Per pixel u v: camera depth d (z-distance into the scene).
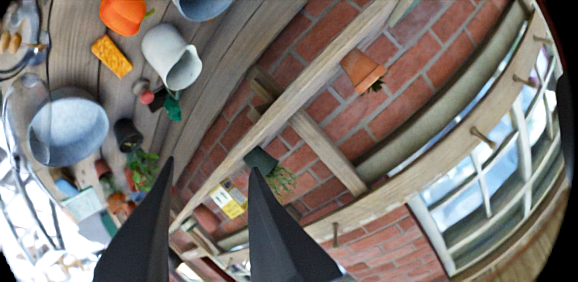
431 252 0.433
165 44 0.272
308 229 0.501
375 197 0.386
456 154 0.271
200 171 0.786
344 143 0.481
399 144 0.375
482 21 0.187
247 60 0.421
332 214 0.452
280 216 0.080
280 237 0.070
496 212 0.319
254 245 0.092
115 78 0.284
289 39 0.455
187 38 0.380
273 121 0.283
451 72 0.297
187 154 0.635
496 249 0.288
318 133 0.426
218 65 0.460
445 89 0.302
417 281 0.483
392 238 0.494
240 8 0.384
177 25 0.321
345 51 0.226
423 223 0.506
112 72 0.266
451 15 0.241
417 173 0.327
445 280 0.409
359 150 0.469
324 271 0.058
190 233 0.935
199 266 1.365
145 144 0.593
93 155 0.359
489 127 0.212
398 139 0.374
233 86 0.460
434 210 0.487
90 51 0.182
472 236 0.388
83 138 0.283
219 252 0.854
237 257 0.745
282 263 0.065
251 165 0.384
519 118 0.216
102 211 1.935
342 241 0.581
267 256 0.077
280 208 0.085
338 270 0.060
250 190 0.107
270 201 0.087
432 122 0.324
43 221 0.593
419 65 0.335
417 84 0.352
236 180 0.698
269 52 0.490
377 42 0.365
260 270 0.081
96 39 0.178
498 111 0.188
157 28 0.273
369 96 0.418
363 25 0.182
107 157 0.429
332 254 0.622
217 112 0.513
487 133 0.217
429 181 0.316
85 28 0.141
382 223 0.494
